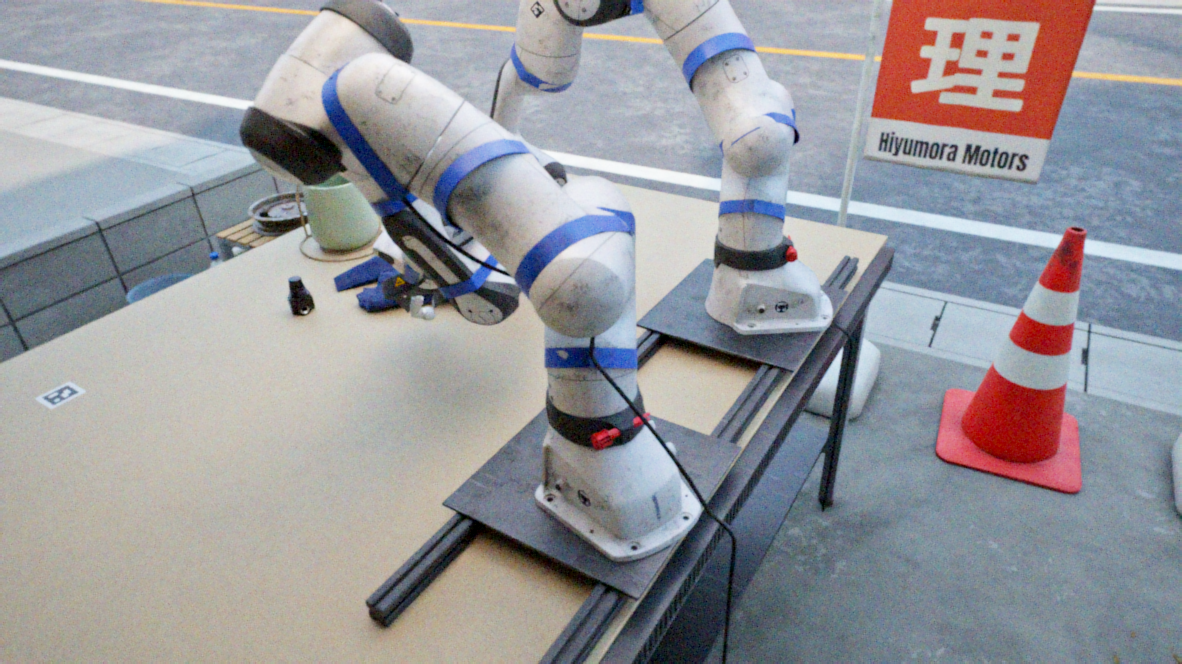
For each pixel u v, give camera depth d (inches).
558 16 45.44
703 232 67.63
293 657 32.53
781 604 71.41
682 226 68.88
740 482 40.76
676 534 35.33
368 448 44.06
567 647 31.35
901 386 99.56
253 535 38.60
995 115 74.92
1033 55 71.15
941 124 77.72
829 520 80.13
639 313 56.01
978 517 79.77
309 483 41.72
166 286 113.83
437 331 54.85
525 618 33.78
